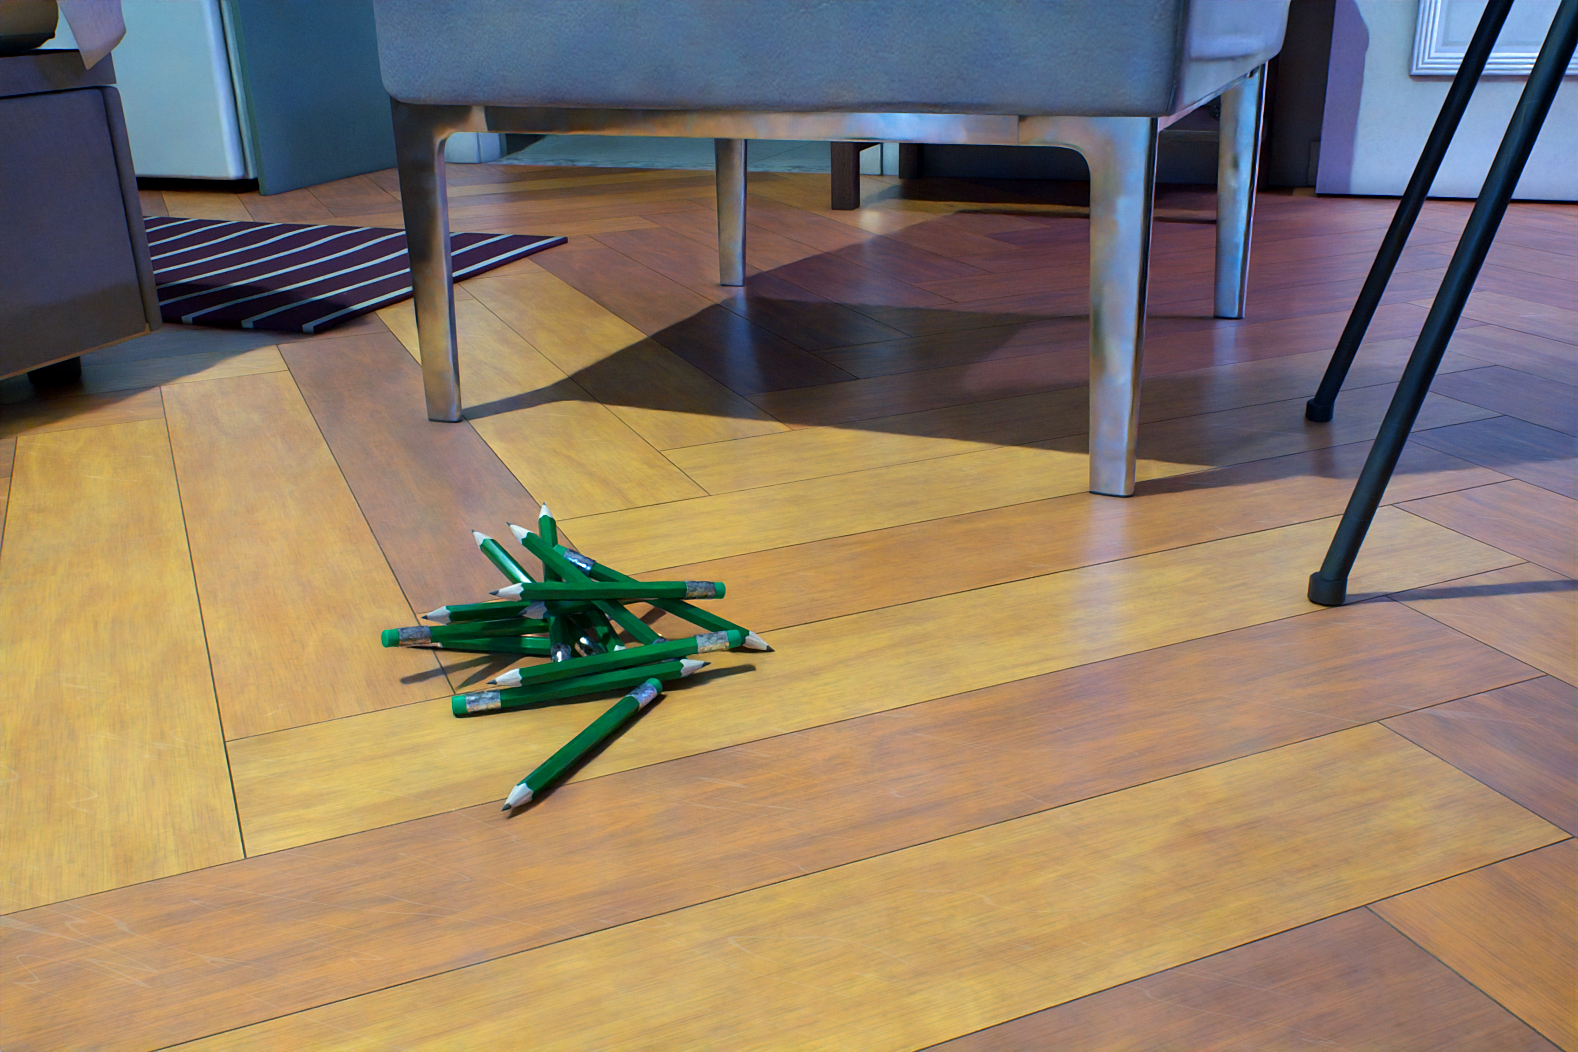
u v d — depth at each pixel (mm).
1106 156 1106
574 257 2217
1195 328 1716
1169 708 867
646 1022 623
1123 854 729
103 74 1522
